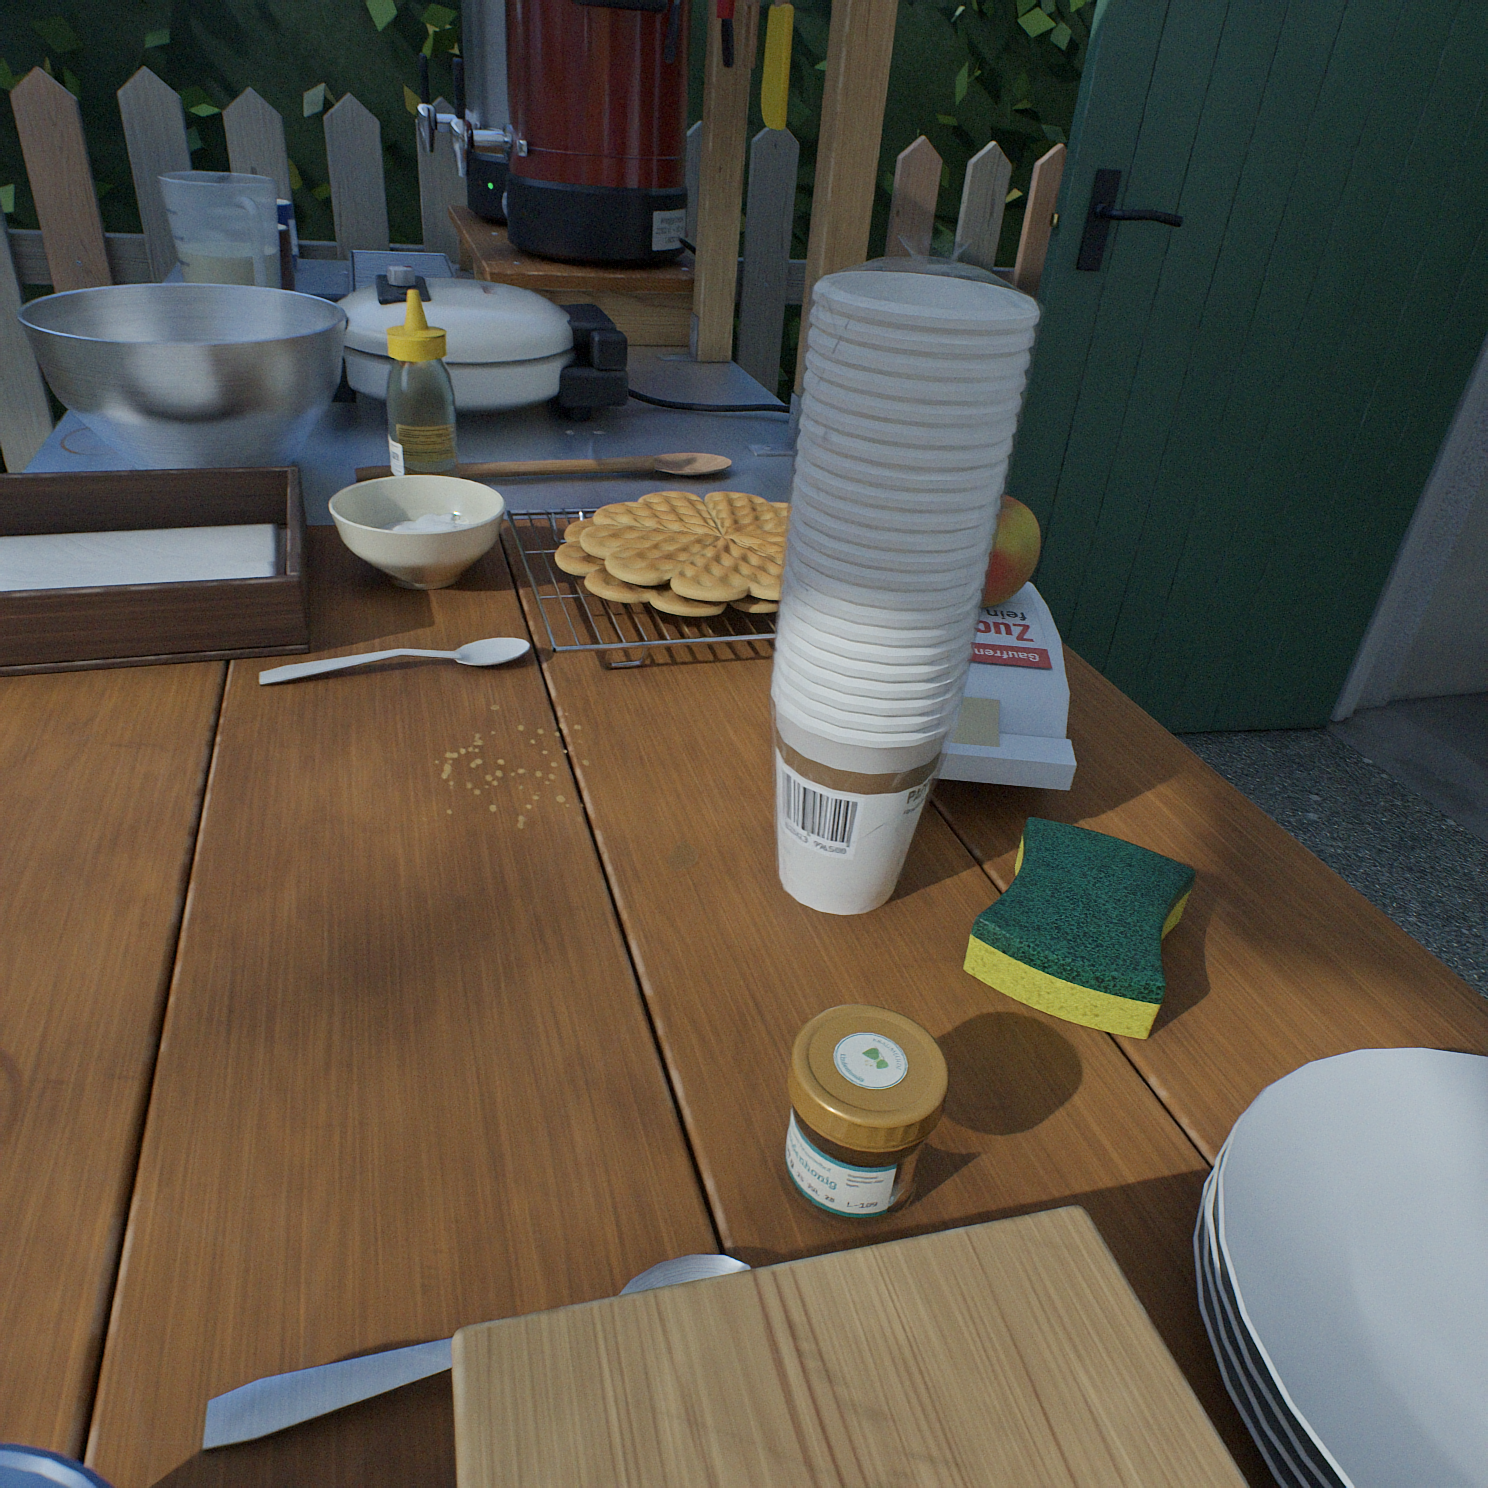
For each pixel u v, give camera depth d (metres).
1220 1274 0.288
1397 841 2.135
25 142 1.569
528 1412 0.217
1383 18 1.734
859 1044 0.323
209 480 0.716
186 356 0.703
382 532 0.638
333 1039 0.375
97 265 1.669
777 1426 0.219
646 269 1.280
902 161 1.927
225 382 0.724
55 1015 0.374
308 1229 0.314
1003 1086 0.379
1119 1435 0.222
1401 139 1.838
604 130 1.181
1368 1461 0.247
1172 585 2.219
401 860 0.459
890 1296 0.244
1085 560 2.150
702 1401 0.222
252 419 0.751
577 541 0.692
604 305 1.286
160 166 1.628
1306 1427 0.249
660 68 1.176
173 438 0.743
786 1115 0.362
